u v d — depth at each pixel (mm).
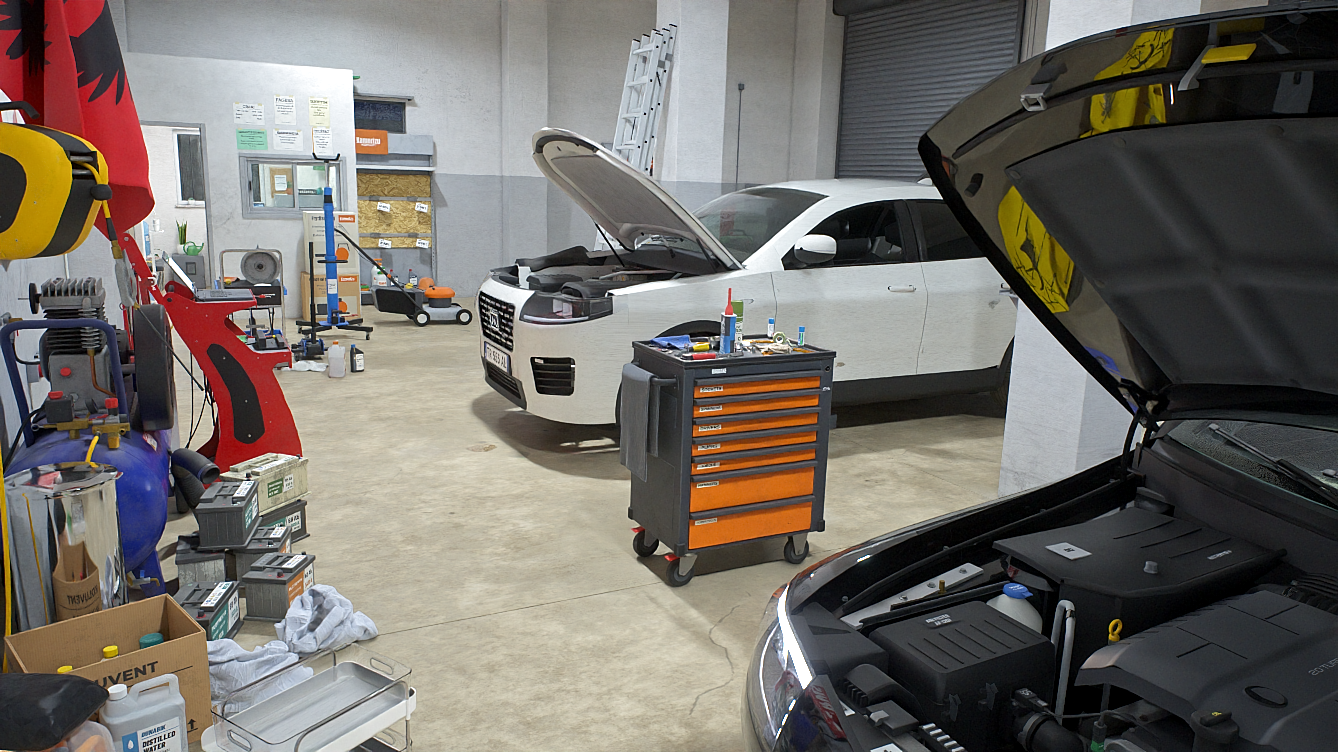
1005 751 1983
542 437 5908
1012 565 2044
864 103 13309
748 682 1876
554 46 12401
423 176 11883
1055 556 1990
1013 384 4870
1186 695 1522
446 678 3052
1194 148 1370
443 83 11840
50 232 2437
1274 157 1287
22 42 2610
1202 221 1563
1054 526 2250
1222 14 1067
